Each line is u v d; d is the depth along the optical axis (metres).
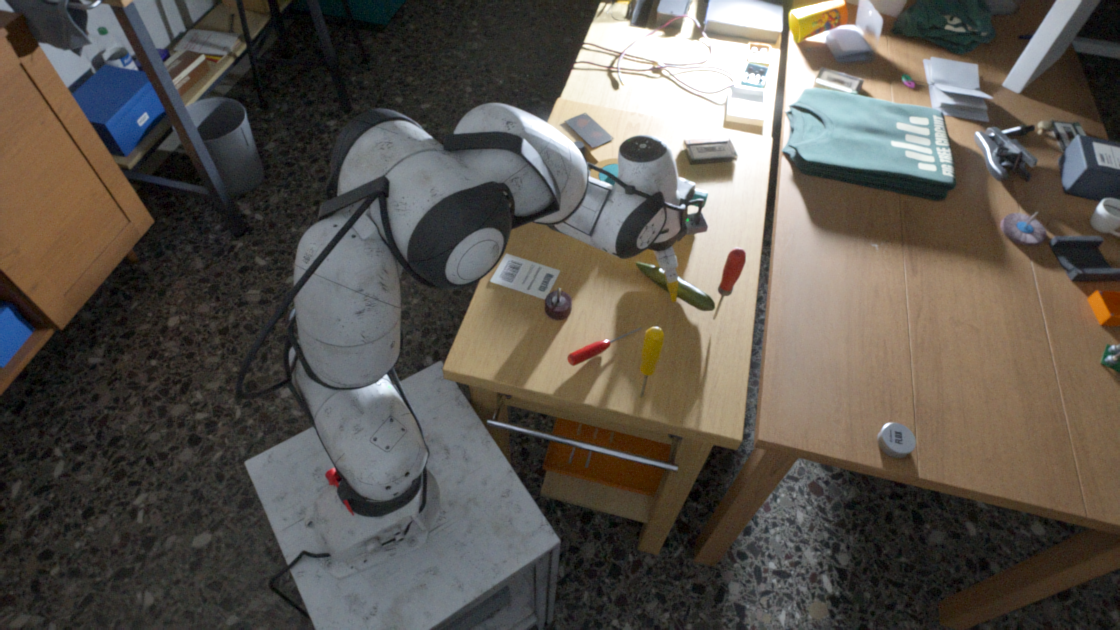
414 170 0.626
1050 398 1.131
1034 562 1.341
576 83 1.678
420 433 0.837
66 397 1.926
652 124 1.560
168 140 2.598
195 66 2.459
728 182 1.451
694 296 1.213
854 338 1.191
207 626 1.582
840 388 1.128
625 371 1.157
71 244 1.894
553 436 1.192
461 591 1.049
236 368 2.004
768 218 2.459
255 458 1.167
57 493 1.758
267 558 1.681
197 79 2.486
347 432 0.789
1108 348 1.190
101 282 2.020
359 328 0.674
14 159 1.673
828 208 1.386
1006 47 1.779
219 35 2.646
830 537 1.763
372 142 0.650
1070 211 1.408
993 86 1.669
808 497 1.827
